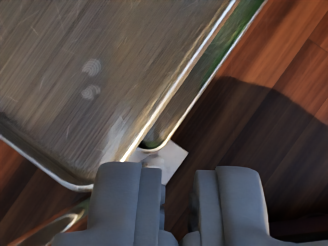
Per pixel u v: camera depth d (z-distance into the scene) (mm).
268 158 930
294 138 927
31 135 427
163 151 837
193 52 394
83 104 425
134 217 99
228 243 93
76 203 406
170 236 97
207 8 418
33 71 428
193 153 939
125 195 104
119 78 423
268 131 930
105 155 424
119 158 398
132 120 423
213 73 742
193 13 419
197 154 939
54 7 426
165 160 837
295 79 926
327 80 922
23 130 428
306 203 926
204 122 937
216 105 936
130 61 422
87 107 425
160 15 421
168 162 837
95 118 425
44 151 425
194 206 106
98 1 424
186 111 745
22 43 428
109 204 103
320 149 924
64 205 956
